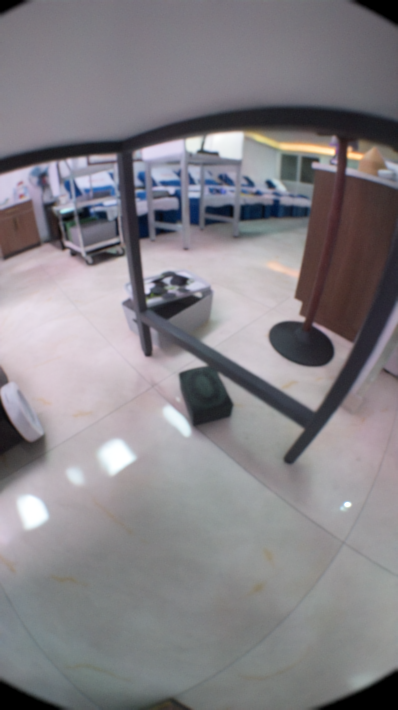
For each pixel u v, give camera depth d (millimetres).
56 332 1095
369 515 412
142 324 836
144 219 2317
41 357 947
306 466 571
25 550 352
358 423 660
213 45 72
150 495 530
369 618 162
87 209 2397
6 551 330
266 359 927
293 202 4096
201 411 651
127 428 692
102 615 258
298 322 1095
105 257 2005
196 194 3081
